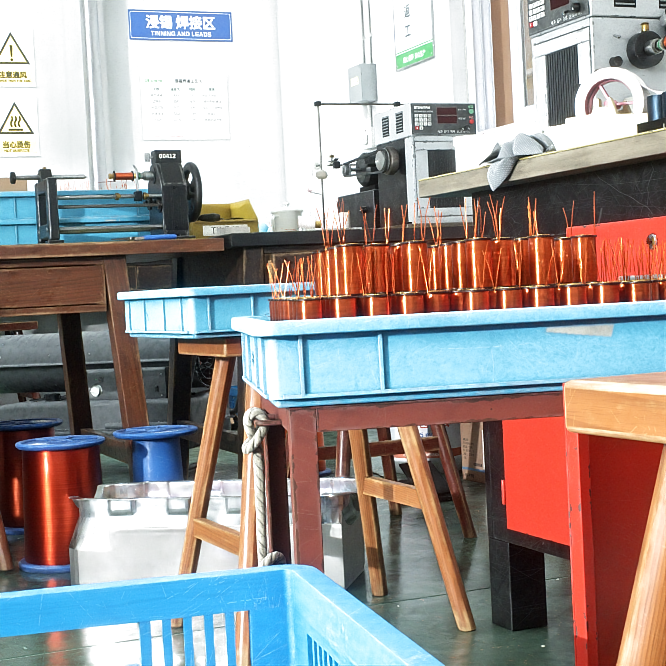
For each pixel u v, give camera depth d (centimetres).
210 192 653.1
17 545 339.8
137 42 639.0
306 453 128.2
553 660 213.1
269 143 664.1
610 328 130.6
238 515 273.1
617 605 115.8
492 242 139.6
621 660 85.1
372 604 257.0
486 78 504.0
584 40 231.9
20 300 329.5
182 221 356.3
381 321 126.5
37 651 234.8
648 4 233.8
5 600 112.4
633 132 201.9
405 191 376.9
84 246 331.5
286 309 141.7
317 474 128.3
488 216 230.7
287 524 161.1
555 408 131.1
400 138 377.3
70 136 627.6
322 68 616.3
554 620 238.0
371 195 395.7
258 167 662.1
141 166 640.3
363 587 272.0
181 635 240.8
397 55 543.6
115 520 278.5
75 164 628.6
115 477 461.2
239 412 351.9
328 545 269.5
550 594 257.7
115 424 446.3
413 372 128.2
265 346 128.9
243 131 659.1
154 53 642.1
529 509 220.4
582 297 132.2
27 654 233.1
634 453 116.8
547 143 212.3
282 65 661.7
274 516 160.8
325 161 619.5
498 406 130.4
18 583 293.2
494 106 504.8
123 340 337.7
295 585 116.6
